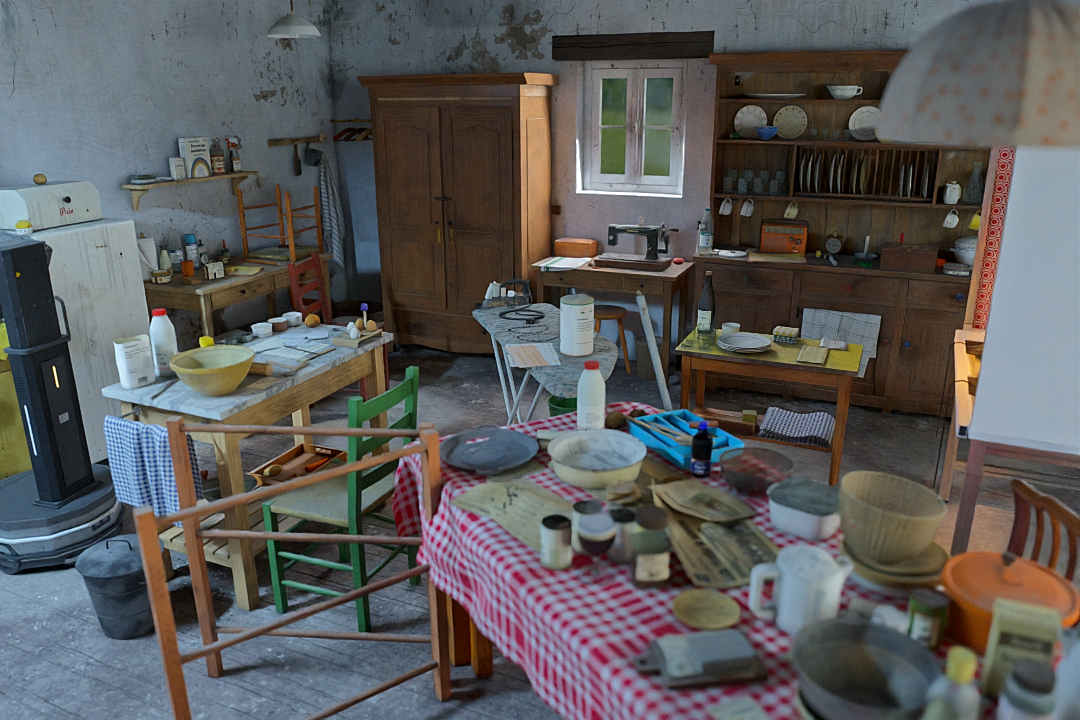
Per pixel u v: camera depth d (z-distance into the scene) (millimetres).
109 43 4453
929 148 4493
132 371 2906
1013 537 2083
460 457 2486
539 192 5521
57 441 3212
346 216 6515
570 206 5704
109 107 4505
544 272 5402
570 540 1898
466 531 2109
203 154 5010
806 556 1671
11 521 3132
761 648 1622
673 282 5140
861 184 4674
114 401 4076
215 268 4796
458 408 4981
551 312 3772
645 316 2591
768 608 1692
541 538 1904
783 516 2037
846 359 3596
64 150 4291
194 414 2758
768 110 4967
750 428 3745
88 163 4431
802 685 1362
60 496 3250
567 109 5511
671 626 1694
